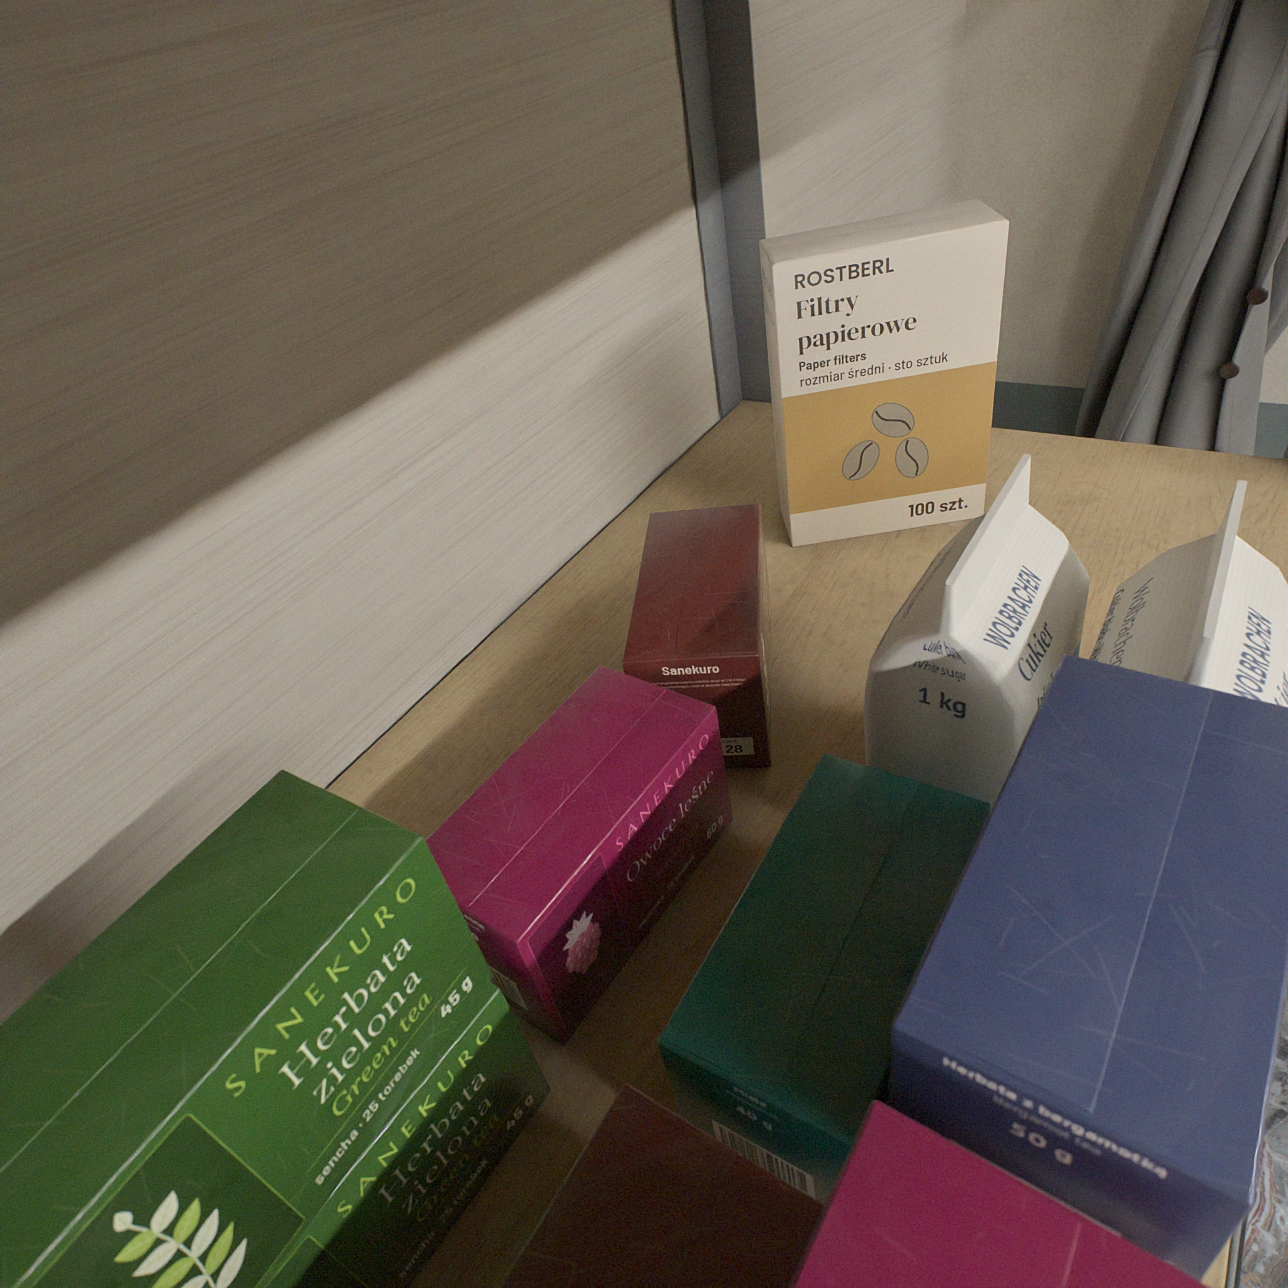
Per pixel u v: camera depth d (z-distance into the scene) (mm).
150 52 351
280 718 478
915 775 363
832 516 596
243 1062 220
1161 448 626
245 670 453
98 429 367
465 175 493
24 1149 205
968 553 310
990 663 311
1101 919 202
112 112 345
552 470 618
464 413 536
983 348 526
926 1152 172
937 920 294
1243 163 869
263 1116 230
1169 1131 168
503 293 539
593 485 661
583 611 596
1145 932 198
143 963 239
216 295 394
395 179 456
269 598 455
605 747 383
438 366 510
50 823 390
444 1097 293
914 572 566
